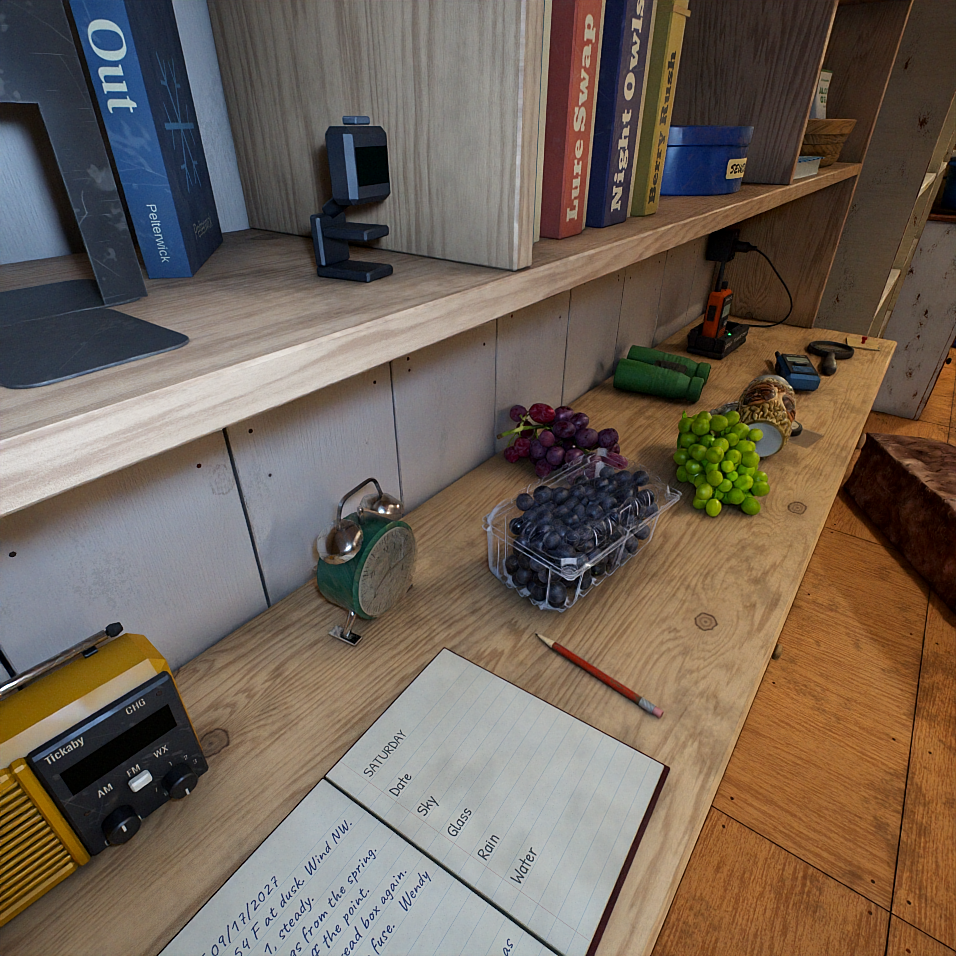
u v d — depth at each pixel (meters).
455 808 0.400
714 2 0.722
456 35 0.281
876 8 1.072
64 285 0.282
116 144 0.268
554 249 0.375
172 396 0.181
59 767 0.331
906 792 1.237
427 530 0.683
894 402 2.801
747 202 0.616
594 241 0.400
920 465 1.904
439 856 0.374
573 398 1.007
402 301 0.266
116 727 0.350
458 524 0.694
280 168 0.391
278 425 0.522
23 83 0.209
